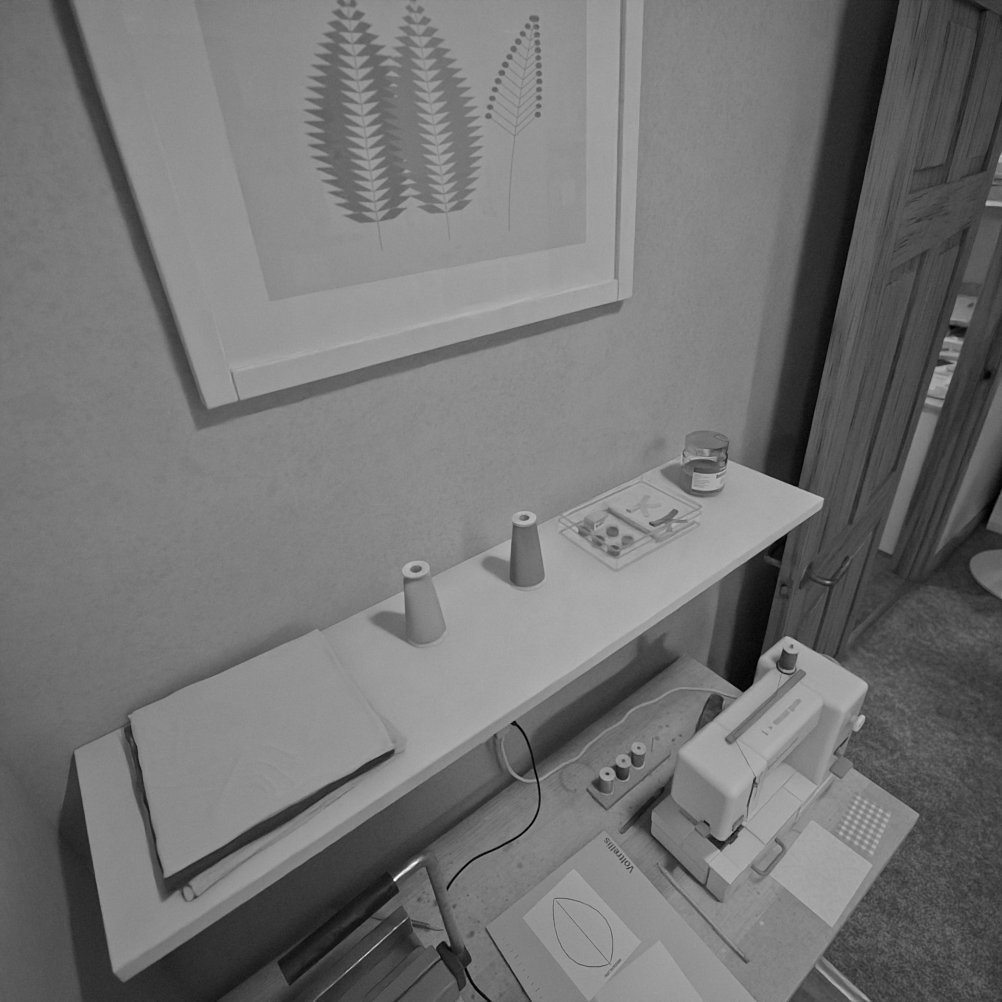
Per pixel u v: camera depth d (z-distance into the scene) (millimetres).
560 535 863
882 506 1663
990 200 3498
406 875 679
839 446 1097
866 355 1030
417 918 914
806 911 893
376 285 589
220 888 470
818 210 1034
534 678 639
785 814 950
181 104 444
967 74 947
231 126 467
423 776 559
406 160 560
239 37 449
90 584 541
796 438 1319
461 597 758
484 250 648
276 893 847
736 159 855
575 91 642
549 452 846
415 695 627
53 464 489
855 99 979
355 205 548
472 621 719
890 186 836
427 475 730
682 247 855
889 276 1015
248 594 642
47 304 448
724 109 803
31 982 413
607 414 892
